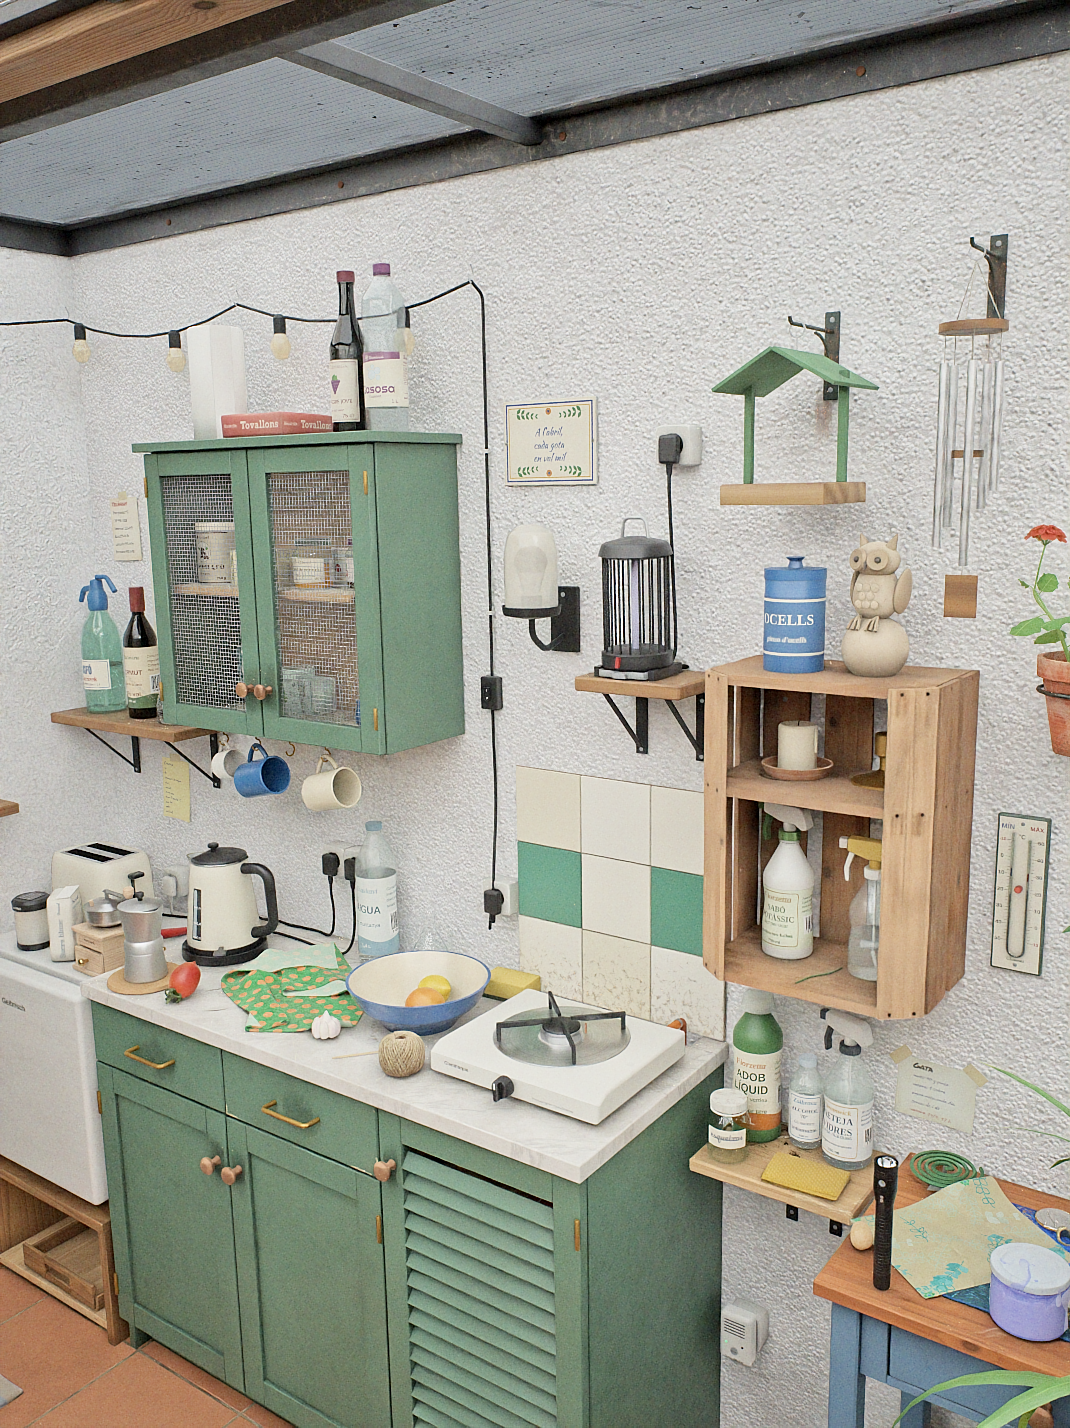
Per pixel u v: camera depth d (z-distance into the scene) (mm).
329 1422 2266
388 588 2191
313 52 1655
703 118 1912
